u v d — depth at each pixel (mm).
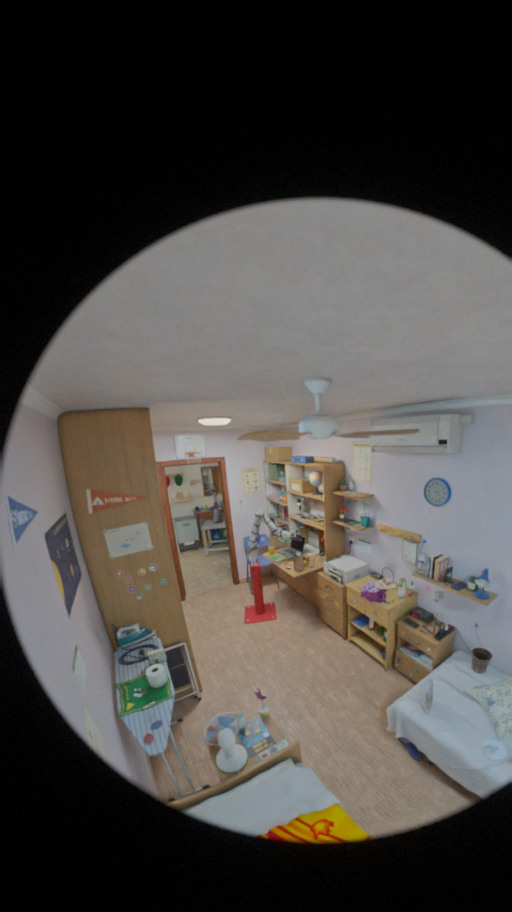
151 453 1935
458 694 1906
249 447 4308
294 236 355
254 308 593
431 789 1617
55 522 1276
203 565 5438
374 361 1067
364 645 3022
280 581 4712
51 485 1304
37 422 1127
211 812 1067
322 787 1323
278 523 4612
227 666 2870
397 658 2680
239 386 1441
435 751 1652
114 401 1509
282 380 1357
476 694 1857
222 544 6589
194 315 597
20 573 733
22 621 653
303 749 1990
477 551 2217
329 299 567
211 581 4777
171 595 2213
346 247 387
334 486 3321
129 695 1491
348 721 2223
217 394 1622
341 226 333
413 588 2753
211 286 481
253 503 4532
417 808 1493
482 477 2080
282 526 4668
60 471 1546
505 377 1266
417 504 2618
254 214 293
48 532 1132
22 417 891
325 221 321
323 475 3196
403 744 1983
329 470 3230
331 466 3236
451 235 329
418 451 2352
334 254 406
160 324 620
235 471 4256
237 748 1502
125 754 1254
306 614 3773
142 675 1658
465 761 1465
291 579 4337
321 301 576
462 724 1672
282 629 3475
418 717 1783
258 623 3605
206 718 2248
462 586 2244
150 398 1553
